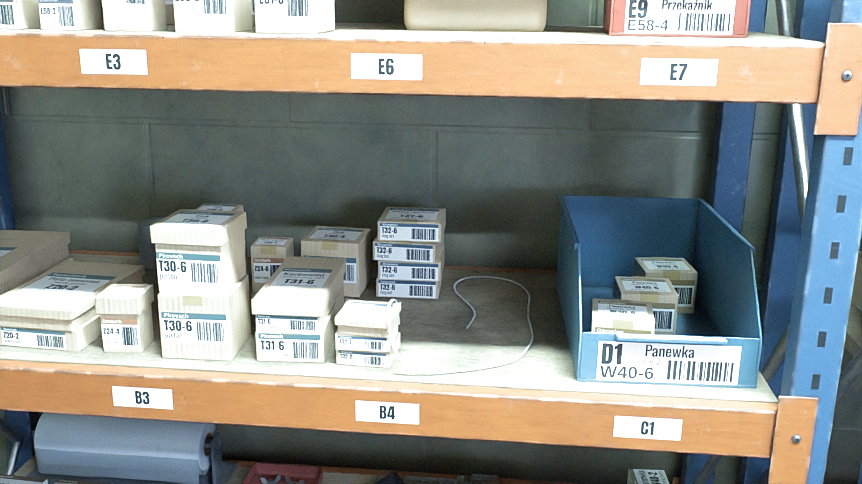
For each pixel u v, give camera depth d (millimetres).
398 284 1313
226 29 974
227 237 1064
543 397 998
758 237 1435
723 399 998
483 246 1491
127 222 1553
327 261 1225
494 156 1447
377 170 1476
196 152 1503
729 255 1142
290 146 1482
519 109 1422
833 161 886
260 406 1038
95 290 1164
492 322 1223
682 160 1415
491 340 1159
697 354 1016
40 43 948
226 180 1511
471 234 1488
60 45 946
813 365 946
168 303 1071
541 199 1458
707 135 1400
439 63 906
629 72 887
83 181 1541
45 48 949
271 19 963
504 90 906
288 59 922
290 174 1495
